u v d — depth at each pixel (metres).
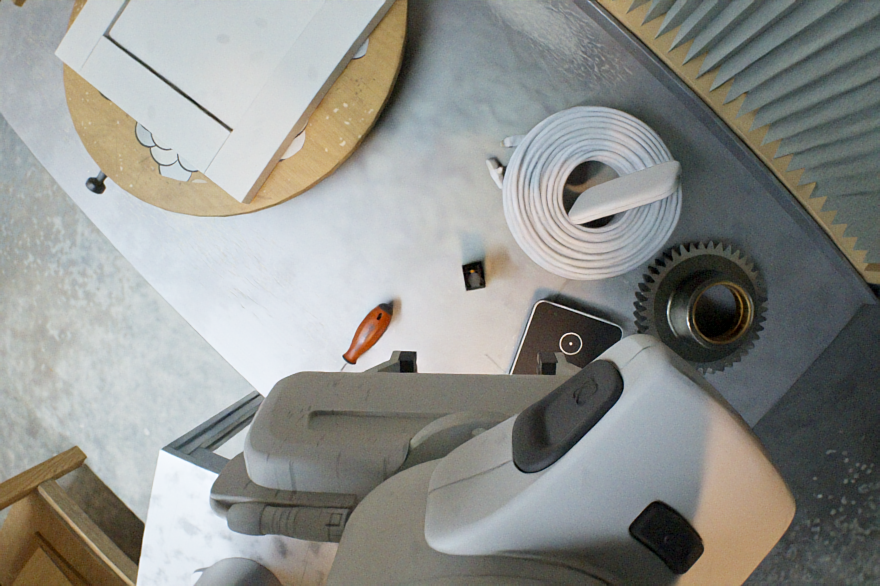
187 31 0.434
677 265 0.456
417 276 0.495
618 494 0.093
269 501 0.160
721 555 0.098
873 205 0.365
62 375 1.465
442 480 0.110
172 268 0.511
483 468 0.107
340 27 0.419
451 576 0.086
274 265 0.503
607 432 0.092
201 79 0.437
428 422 0.188
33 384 1.478
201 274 0.510
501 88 0.473
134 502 1.487
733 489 0.097
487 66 0.472
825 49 0.314
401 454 0.164
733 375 0.483
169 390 1.441
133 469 1.476
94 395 1.462
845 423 0.382
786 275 0.470
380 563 0.096
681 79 0.447
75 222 1.415
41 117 0.507
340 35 0.420
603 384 0.101
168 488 0.673
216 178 0.438
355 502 0.162
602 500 0.092
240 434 1.437
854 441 0.359
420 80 0.477
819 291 0.469
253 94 0.435
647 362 0.096
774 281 0.471
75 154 0.508
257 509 0.153
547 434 0.104
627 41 0.447
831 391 0.423
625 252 0.425
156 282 0.514
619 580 0.093
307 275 0.502
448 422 0.163
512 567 0.088
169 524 0.678
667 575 0.096
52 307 1.446
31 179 1.414
